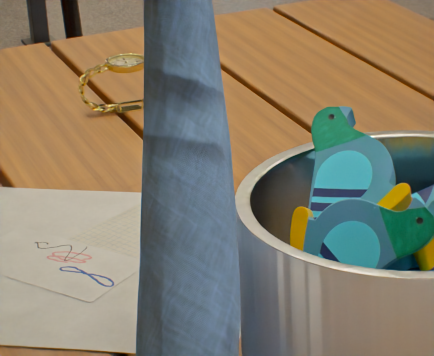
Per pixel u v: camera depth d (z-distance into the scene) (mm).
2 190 932
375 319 571
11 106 1116
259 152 989
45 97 1134
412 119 1040
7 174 972
